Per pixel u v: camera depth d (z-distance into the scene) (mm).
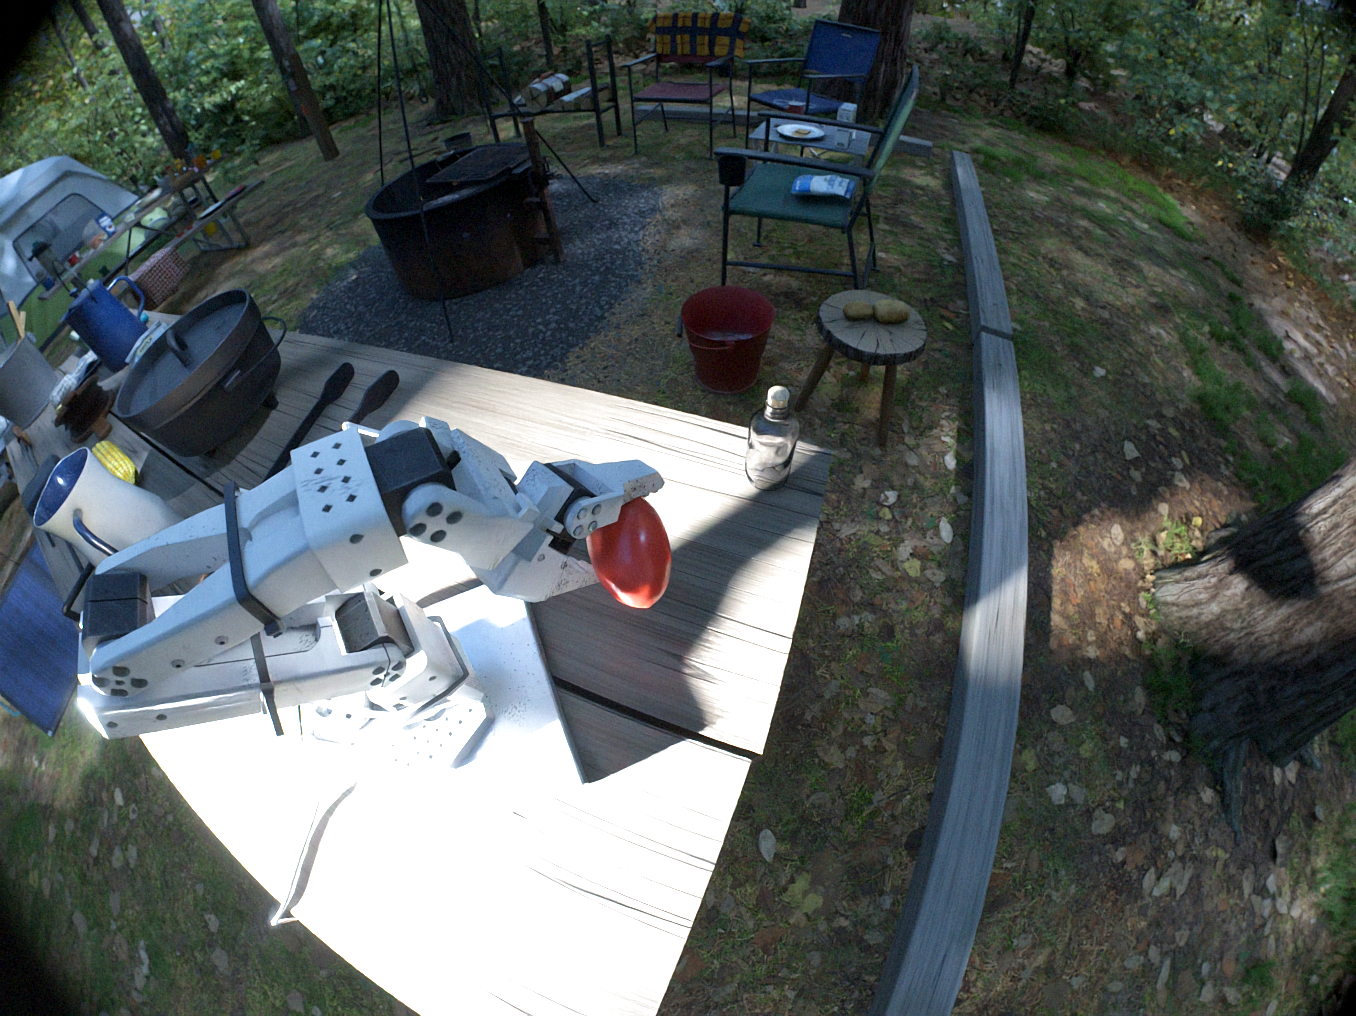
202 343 409
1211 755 828
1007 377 1467
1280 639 703
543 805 285
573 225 2244
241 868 756
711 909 802
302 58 4295
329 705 211
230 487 138
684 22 2349
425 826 259
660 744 308
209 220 2273
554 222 1885
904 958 666
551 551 235
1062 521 1258
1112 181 3012
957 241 2148
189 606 109
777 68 4263
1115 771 871
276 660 154
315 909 228
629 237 2141
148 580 120
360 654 184
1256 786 761
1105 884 731
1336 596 561
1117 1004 561
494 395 489
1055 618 1102
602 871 262
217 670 133
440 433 197
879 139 1482
